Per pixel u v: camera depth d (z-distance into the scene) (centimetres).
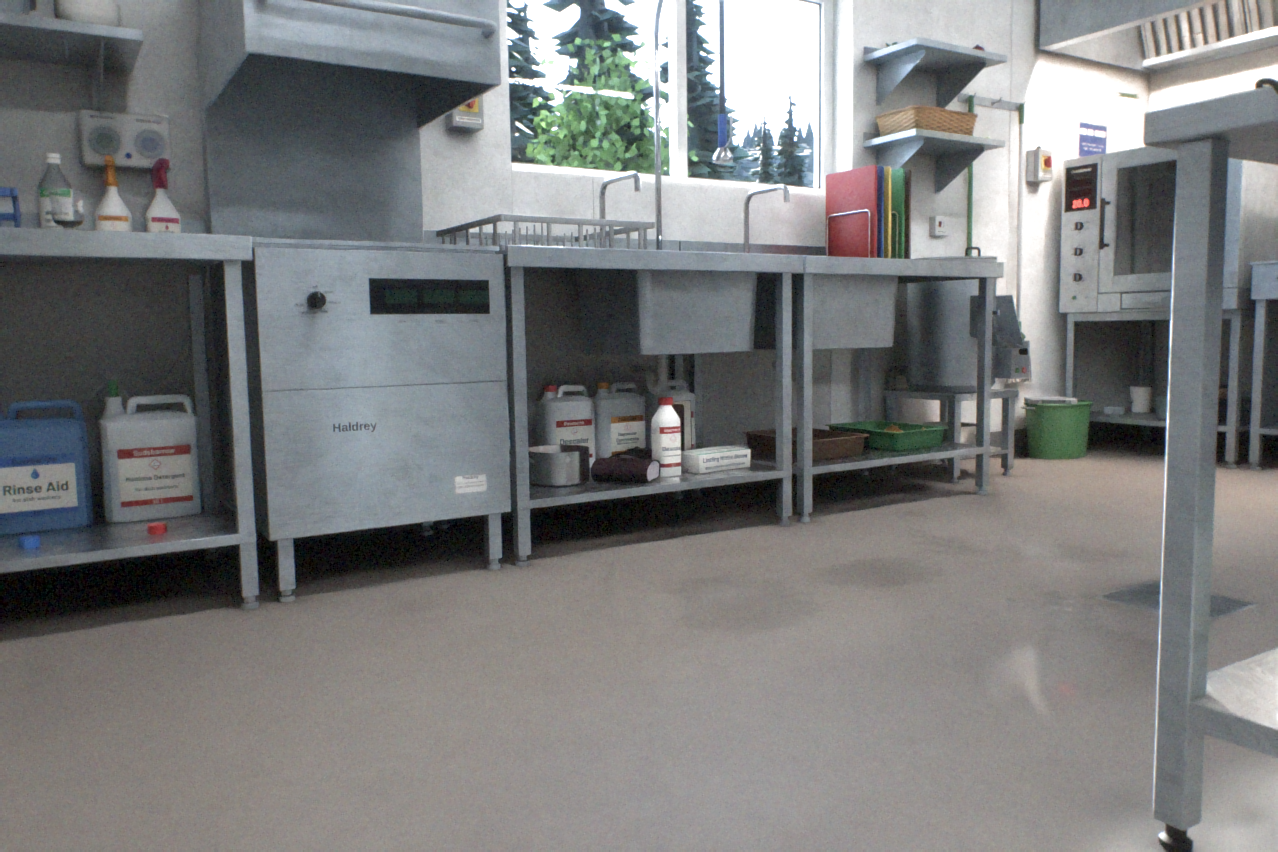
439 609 228.8
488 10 248.9
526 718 163.7
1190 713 115.8
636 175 321.5
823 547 286.8
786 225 399.9
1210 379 113.0
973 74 423.6
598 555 281.1
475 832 126.7
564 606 229.7
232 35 230.7
